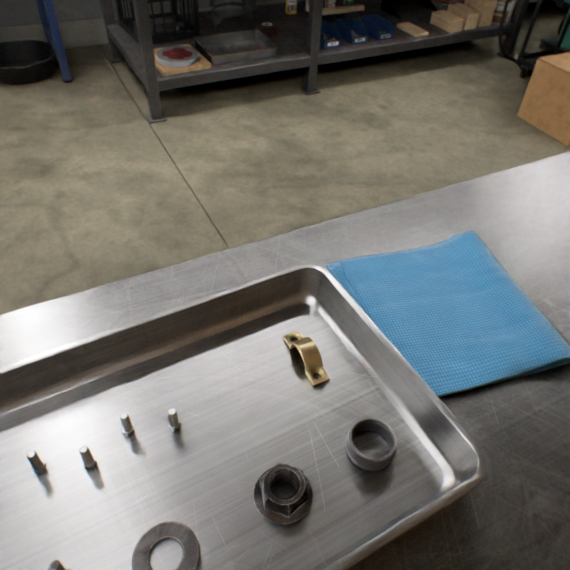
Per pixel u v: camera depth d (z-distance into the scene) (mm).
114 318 454
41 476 349
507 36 3301
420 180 2285
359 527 336
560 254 548
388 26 2944
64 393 395
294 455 369
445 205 601
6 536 321
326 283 458
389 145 2488
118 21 2917
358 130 2577
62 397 393
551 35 3713
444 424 364
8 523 327
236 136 2475
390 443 375
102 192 2103
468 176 2328
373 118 2676
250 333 446
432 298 483
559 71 2495
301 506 337
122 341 406
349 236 551
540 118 2660
